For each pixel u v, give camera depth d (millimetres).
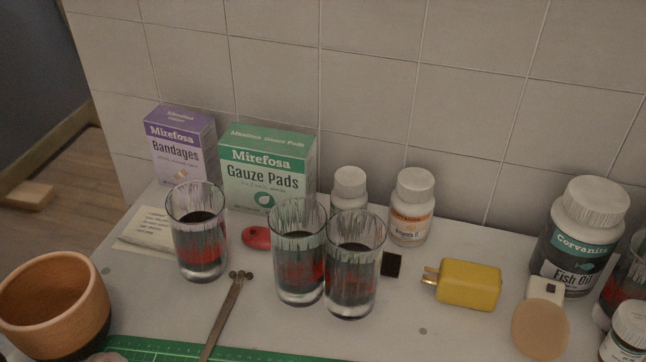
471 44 534
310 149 597
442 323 545
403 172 591
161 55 656
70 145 1990
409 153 641
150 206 673
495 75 548
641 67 501
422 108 596
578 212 503
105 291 496
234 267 599
